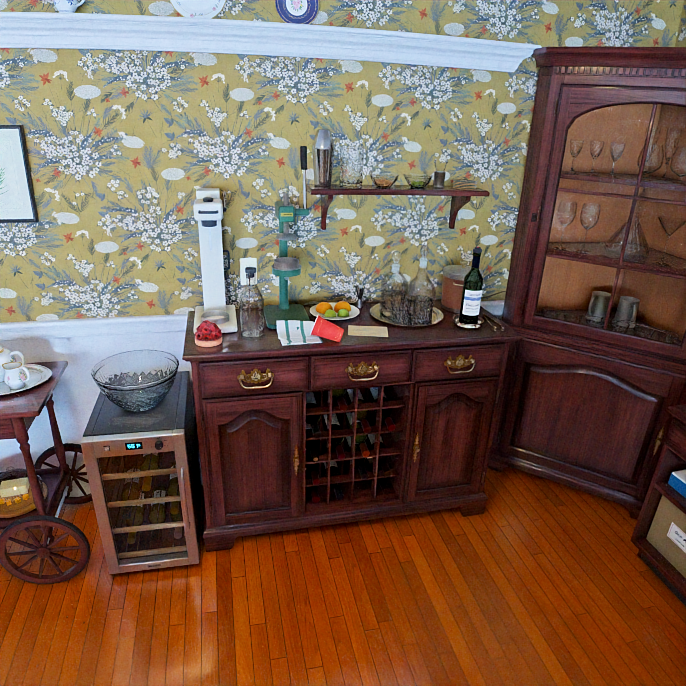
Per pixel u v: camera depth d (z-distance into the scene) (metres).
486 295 2.508
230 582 2.024
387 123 2.088
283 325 1.984
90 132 1.864
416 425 2.133
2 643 1.719
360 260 2.296
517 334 2.054
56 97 1.794
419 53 1.976
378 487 2.383
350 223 2.220
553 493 2.587
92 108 1.834
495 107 2.157
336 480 2.235
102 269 2.066
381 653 1.766
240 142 1.995
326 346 1.882
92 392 2.259
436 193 2.074
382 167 2.155
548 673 1.705
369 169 2.146
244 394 1.908
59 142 1.853
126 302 2.139
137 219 2.022
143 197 1.995
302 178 1.951
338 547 2.217
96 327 2.139
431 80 2.058
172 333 2.236
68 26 1.672
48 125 1.823
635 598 1.995
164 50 1.801
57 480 2.183
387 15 1.928
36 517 1.843
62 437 2.311
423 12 1.950
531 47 2.009
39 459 2.257
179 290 2.170
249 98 1.940
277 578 2.052
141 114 1.879
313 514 2.225
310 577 2.063
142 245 2.065
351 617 1.897
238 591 1.986
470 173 2.249
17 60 1.721
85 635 1.773
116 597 1.929
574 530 2.346
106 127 1.869
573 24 2.088
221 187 2.045
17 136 1.795
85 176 1.918
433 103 2.096
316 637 1.816
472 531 2.329
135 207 2.002
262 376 1.888
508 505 2.497
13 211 1.895
